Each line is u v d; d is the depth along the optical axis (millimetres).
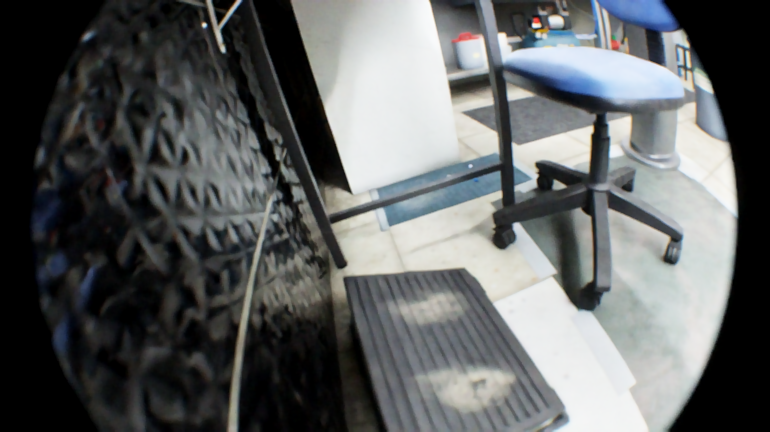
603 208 570
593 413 352
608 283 466
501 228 735
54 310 69
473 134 1403
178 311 188
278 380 307
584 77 358
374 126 1066
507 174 799
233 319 269
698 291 400
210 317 231
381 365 416
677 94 307
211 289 247
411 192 780
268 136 614
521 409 355
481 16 582
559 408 349
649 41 424
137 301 147
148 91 202
